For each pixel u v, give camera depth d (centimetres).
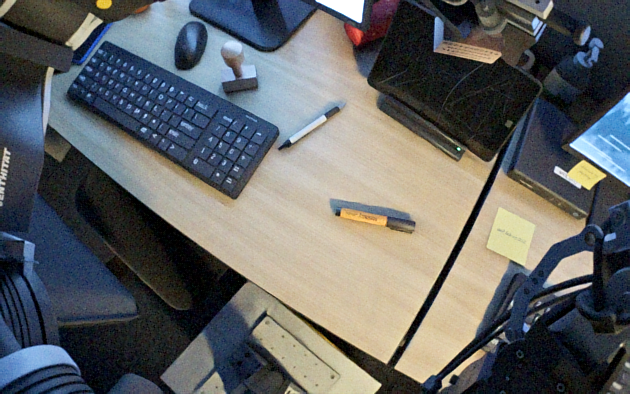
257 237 62.9
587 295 16.7
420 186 65.6
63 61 21.8
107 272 69.4
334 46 74.1
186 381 79.5
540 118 65.8
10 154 17.5
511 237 62.8
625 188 52.6
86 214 93.2
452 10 28.3
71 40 22.0
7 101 18.1
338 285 60.7
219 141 65.9
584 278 23.7
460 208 64.5
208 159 65.3
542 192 62.9
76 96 69.8
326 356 82.0
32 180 19.2
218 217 63.8
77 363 121.6
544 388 17.7
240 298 85.7
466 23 29.3
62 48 21.5
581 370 15.3
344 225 63.6
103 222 92.0
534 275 19.9
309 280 60.9
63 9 20.0
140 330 126.8
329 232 63.2
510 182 65.9
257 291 86.3
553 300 25.9
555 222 63.7
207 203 64.5
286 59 73.1
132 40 75.3
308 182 65.7
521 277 58.8
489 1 20.0
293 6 75.9
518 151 64.1
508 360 20.1
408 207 64.5
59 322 44.8
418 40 59.6
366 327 58.7
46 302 20.6
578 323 16.3
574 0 59.0
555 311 17.7
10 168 17.7
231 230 63.2
